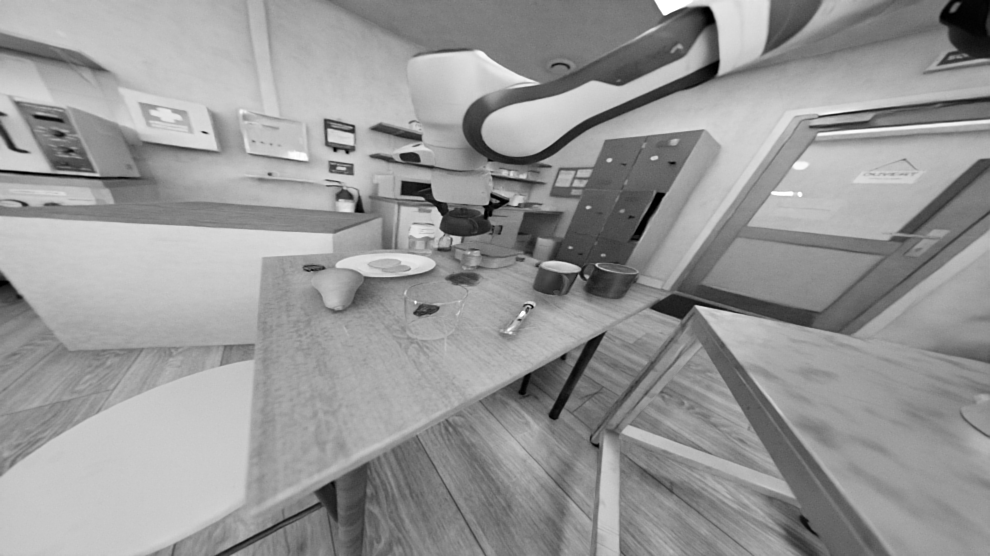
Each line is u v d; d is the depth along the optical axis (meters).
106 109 1.138
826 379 0.279
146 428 0.333
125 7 1.046
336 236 0.805
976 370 0.332
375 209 1.915
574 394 0.833
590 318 0.394
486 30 1.465
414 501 0.505
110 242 0.671
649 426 0.737
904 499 0.159
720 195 1.770
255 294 0.827
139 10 1.067
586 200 1.965
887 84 1.249
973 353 1.182
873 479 0.170
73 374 0.723
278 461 0.154
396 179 1.625
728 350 0.325
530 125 0.211
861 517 0.147
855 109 1.301
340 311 0.341
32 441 0.545
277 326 0.293
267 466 0.151
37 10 0.952
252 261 0.769
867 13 0.173
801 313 1.564
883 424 0.221
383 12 1.398
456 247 0.654
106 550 0.226
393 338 0.291
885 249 1.318
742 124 1.642
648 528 0.498
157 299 0.775
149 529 0.242
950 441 0.209
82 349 0.814
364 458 0.165
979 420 0.230
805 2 0.148
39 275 0.680
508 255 0.614
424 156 0.342
